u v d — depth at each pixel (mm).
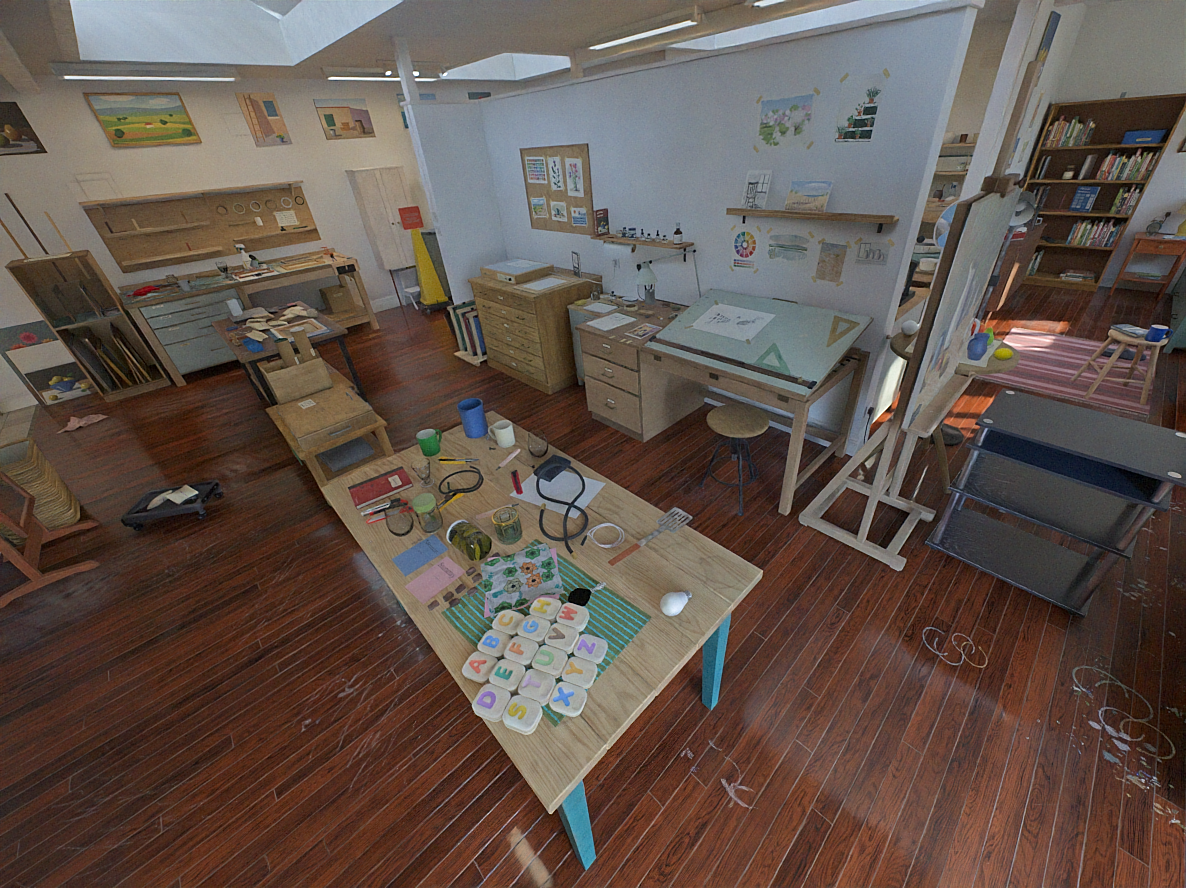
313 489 3095
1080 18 4614
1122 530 1832
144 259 4733
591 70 5968
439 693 1871
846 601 2100
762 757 1604
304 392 3206
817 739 1639
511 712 1046
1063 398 3412
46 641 2213
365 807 1560
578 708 1051
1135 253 5126
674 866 1381
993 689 1740
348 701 1868
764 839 1419
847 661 1867
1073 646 1856
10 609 2395
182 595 2396
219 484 3054
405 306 6673
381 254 6077
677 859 1394
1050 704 1684
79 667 2082
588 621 1248
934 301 1649
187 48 3868
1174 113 4549
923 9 1923
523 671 1122
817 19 4584
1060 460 1852
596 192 3655
